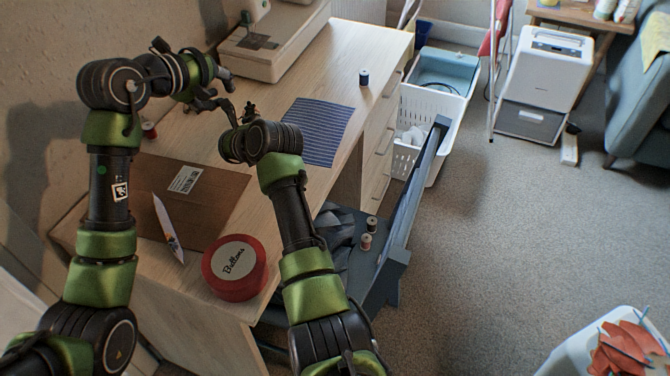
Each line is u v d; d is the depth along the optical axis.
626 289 1.565
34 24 0.734
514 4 2.351
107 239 0.565
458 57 2.231
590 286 1.576
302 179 0.651
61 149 0.860
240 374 1.125
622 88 1.815
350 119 1.074
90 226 0.569
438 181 1.918
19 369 0.438
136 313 1.090
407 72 2.447
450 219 1.784
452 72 2.355
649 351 0.953
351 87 1.157
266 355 1.437
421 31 2.622
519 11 2.367
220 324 0.849
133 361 1.274
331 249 1.116
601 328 0.997
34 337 0.467
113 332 0.550
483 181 1.914
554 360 1.046
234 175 0.954
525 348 1.435
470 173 1.946
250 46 1.140
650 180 1.902
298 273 0.587
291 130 0.693
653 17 1.660
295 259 0.595
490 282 1.596
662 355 0.950
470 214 1.799
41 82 0.778
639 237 1.709
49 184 0.856
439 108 1.974
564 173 1.937
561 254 1.667
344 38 1.315
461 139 2.089
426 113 2.017
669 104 1.632
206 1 1.141
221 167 0.976
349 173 1.336
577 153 2.017
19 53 0.725
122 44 0.926
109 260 0.572
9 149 0.758
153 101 1.067
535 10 1.894
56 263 0.909
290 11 1.258
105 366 0.540
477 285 1.589
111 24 0.884
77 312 0.551
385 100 1.324
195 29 1.134
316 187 0.933
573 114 2.197
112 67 0.537
